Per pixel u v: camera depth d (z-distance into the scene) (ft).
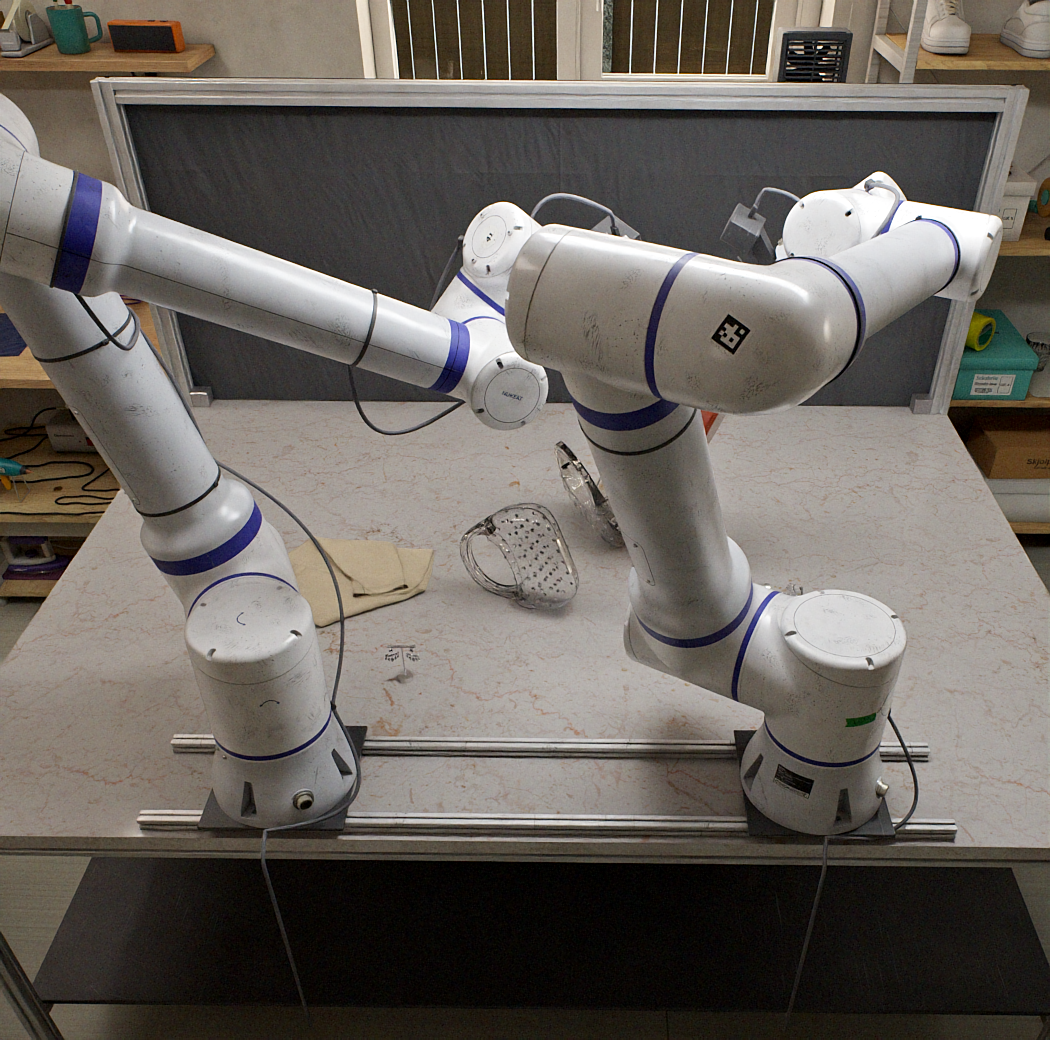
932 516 6.732
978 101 6.490
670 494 3.403
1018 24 7.795
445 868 6.459
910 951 6.017
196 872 6.424
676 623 4.153
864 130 6.708
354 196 7.008
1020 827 4.709
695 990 5.812
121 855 4.772
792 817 4.541
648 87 6.432
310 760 4.509
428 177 6.924
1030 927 6.149
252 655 4.059
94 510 8.955
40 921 7.011
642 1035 6.395
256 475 7.081
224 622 4.212
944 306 7.450
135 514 6.692
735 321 2.560
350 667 5.539
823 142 6.765
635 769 4.974
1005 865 4.755
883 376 7.788
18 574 9.744
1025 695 5.400
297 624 4.205
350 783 4.746
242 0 8.458
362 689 5.404
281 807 4.513
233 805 4.547
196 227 7.139
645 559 3.813
